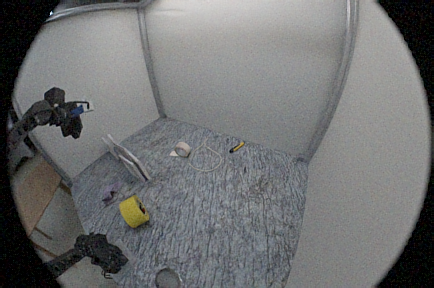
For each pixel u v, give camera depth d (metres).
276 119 0.709
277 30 0.440
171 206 0.546
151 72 0.971
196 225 0.480
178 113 1.130
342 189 0.273
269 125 0.755
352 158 0.269
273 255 0.369
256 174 0.680
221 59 0.661
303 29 0.382
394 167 0.112
